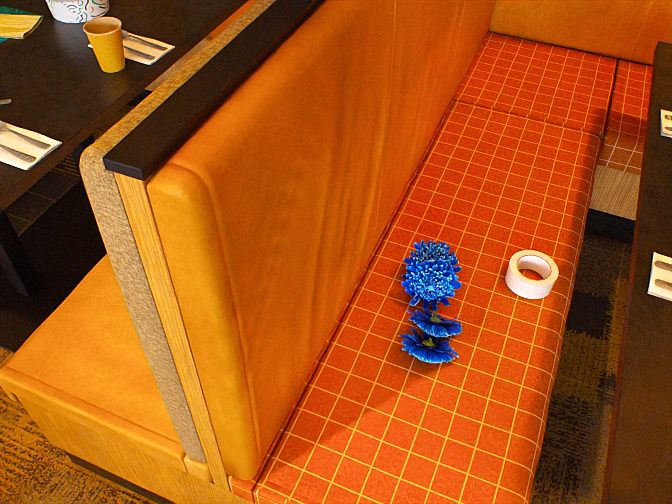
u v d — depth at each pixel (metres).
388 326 1.364
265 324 0.878
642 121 1.928
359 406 1.229
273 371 0.989
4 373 1.266
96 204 0.668
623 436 0.866
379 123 1.144
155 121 0.641
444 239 1.556
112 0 1.787
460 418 1.215
